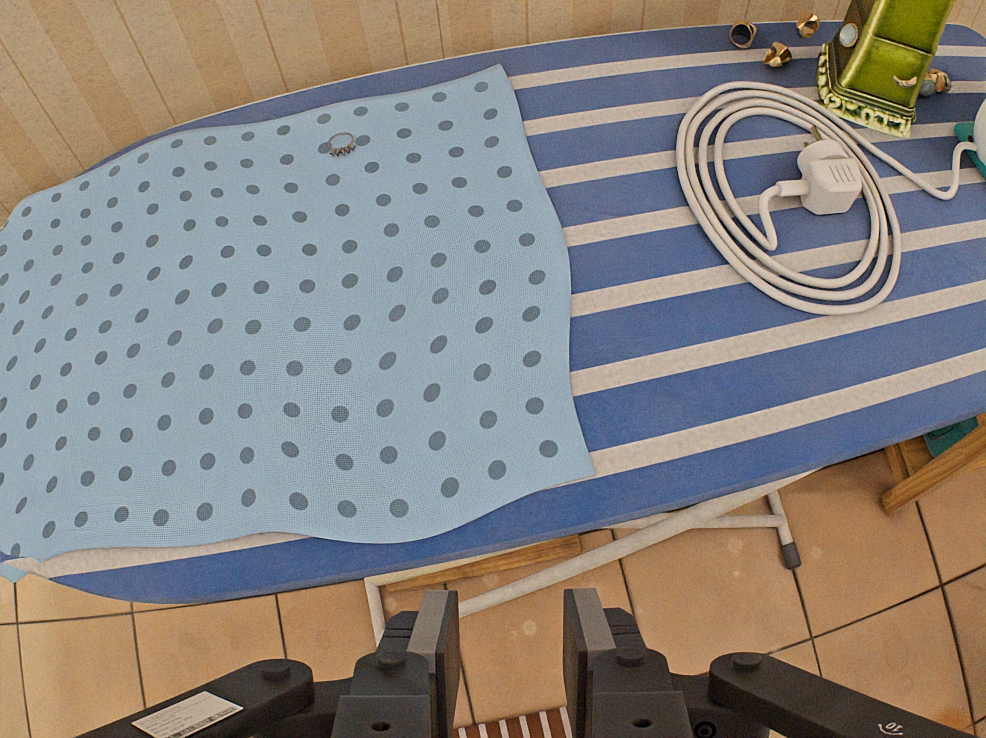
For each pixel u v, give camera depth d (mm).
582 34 608
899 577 1182
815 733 85
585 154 502
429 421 424
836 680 1116
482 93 530
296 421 426
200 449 424
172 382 444
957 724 1043
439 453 415
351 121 526
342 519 401
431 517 399
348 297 462
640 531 818
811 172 451
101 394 444
